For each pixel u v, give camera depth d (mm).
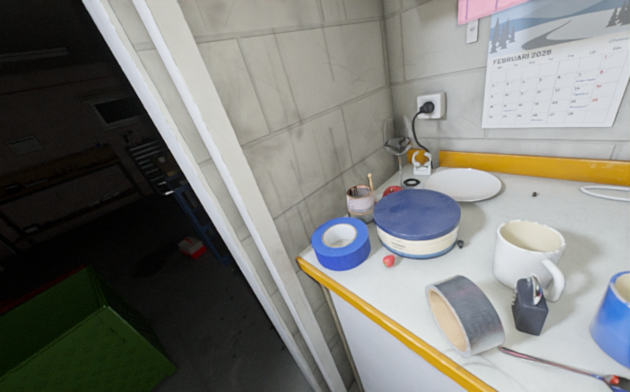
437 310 357
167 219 3255
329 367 767
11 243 3166
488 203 573
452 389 414
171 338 1497
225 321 1508
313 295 730
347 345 809
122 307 1293
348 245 497
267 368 1190
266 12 458
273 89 500
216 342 1392
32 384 882
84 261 2759
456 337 327
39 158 3538
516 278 359
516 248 335
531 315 299
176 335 1507
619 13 415
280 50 494
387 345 529
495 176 667
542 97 538
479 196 587
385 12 698
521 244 397
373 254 520
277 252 519
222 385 1172
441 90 693
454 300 293
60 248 3301
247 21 437
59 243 3484
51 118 3543
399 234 455
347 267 493
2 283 2789
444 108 702
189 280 1964
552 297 316
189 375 1258
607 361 275
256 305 1559
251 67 458
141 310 1791
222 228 540
